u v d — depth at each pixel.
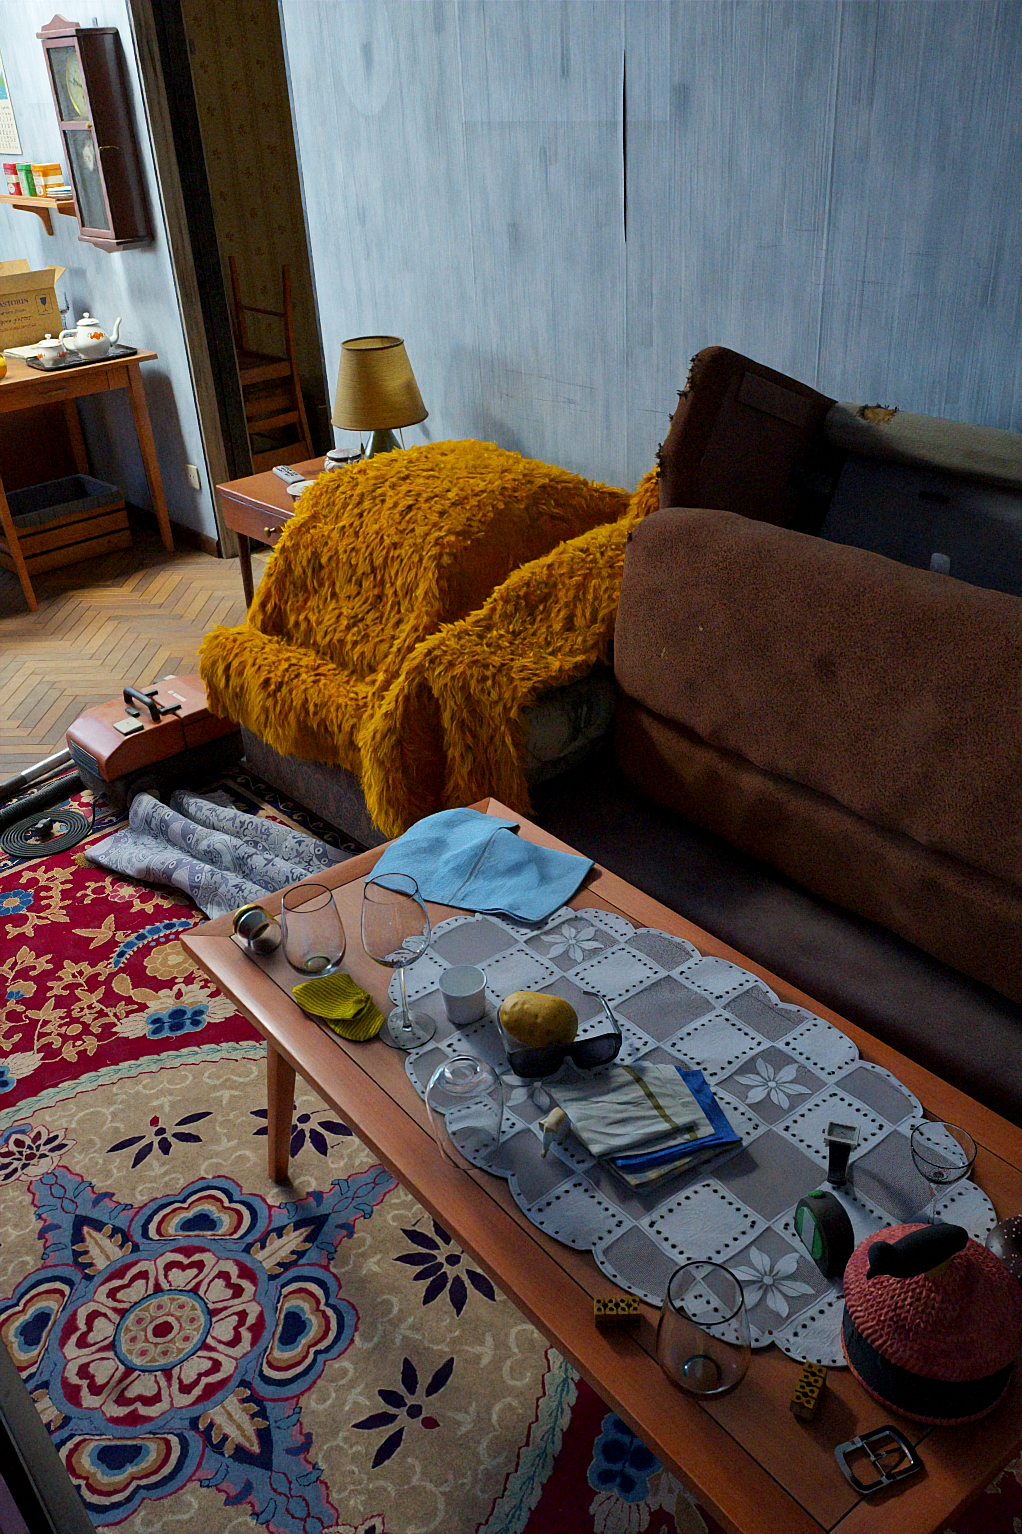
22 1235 2.048
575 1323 1.280
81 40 3.980
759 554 1.965
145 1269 1.977
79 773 3.229
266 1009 1.730
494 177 3.026
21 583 4.427
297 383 5.246
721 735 2.085
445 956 1.812
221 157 5.290
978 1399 1.149
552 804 2.404
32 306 4.721
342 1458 1.693
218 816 3.009
